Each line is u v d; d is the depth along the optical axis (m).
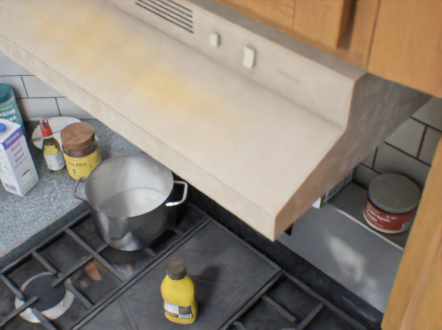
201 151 0.706
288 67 0.677
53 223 1.493
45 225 1.481
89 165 1.540
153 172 1.509
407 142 1.048
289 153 0.672
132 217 1.337
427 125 1.000
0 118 1.623
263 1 0.652
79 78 0.818
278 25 0.686
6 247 1.436
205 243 1.441
